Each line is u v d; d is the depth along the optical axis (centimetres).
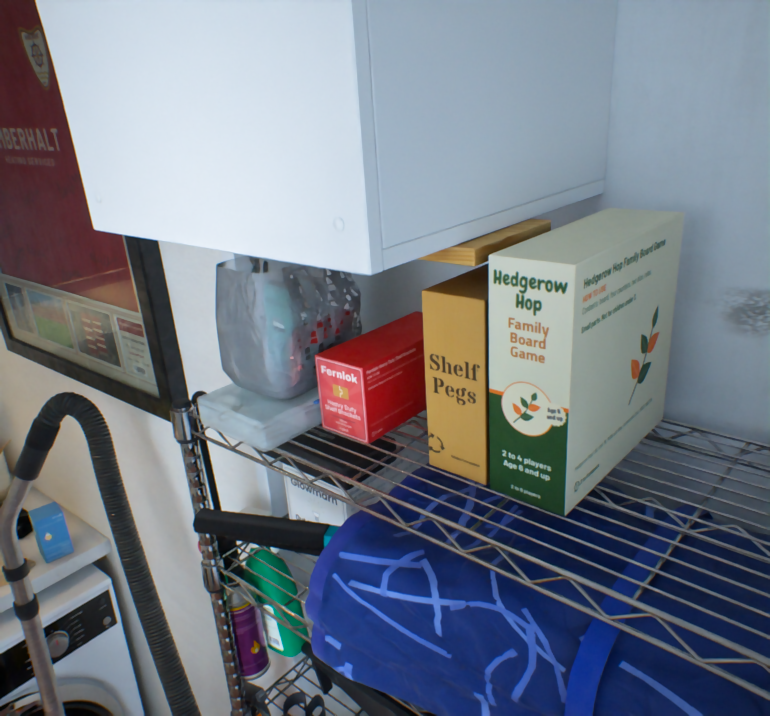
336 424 84.7
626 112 80.5
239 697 113.8
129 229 77.7
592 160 80.9
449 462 74.4
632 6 76.5
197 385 118.7
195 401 98.5
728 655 60.3
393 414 84.4
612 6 76.6
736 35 71.3
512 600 67.5
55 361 147.1
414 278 110.0
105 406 147.0
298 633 93.9
